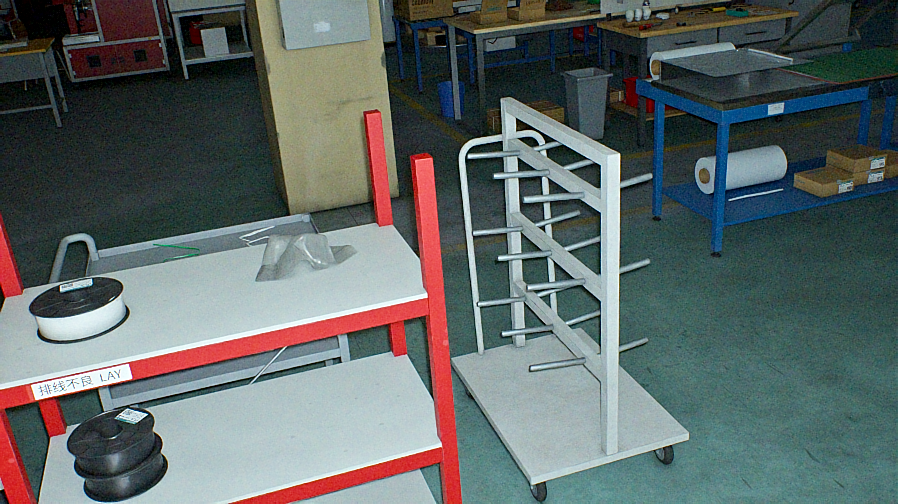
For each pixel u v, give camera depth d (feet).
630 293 12.973
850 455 9.088
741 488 8.736
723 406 10.083
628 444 8.759
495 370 10.285
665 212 15.935
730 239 14.563
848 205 15.581
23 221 18.216
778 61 13.701
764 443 9.384
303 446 6.918
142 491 6.517
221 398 7.685
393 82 28.657
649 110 20.050
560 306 12.750
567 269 8.670
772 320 11.885
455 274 14.082
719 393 10.338
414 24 25.867
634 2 20.528
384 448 6.811
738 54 14.429
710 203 14.595
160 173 20.778
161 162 21.680
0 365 5.733
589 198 7.842
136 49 31.799
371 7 16.213
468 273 14.081
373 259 6.922
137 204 18.702
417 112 24.540
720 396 10.278
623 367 11.044
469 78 27.174
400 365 7.986
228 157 21.645
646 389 10.535
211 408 7.544
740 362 10.945
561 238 15.156
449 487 7.003
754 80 14.108
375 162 7.352
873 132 19.543
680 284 13.128
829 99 13.444
